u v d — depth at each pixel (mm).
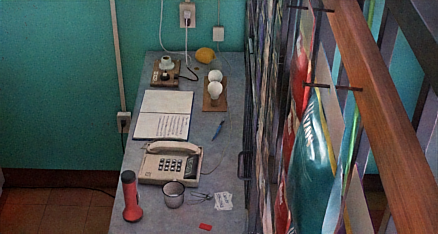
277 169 1236
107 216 2984
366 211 301
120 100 2773
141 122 2134
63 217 2968
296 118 571
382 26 431
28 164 3049
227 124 2155
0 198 3065
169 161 1917
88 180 3123
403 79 2689
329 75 409
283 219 647
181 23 2460
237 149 2039
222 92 2319
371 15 2424
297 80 531
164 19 2489
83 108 2805
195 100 2277
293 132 584
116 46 2563
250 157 1704
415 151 322
